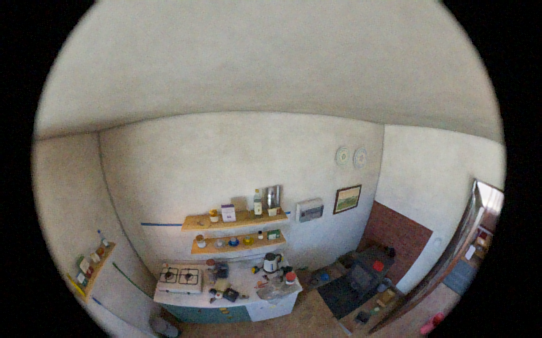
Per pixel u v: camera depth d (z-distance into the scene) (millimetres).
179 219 1148
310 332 846
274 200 1375
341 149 1444
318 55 244
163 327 495
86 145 553
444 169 776
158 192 1045
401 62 169
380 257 1293
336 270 1899
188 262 1243
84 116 260
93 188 627
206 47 200
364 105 692
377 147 1682
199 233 1228
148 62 185
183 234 1183
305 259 1753
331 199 1596
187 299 786
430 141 958
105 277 362
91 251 331
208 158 1123
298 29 162
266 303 951
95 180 670
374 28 110
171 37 138
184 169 1082
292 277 1057
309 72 347
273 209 1228
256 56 262
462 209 444
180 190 1104
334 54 228
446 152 741
